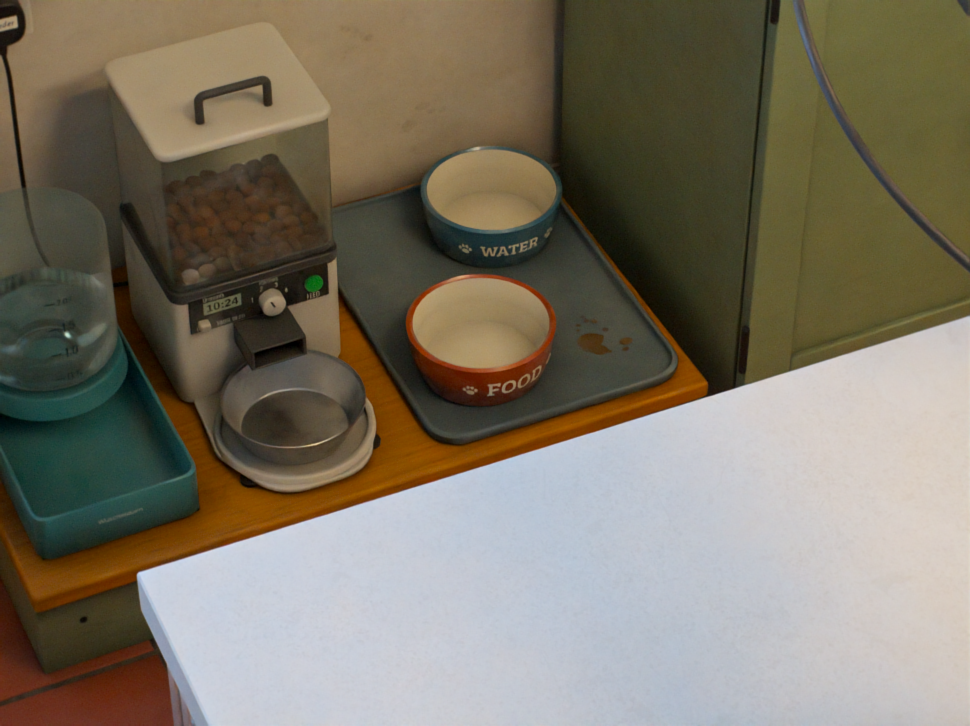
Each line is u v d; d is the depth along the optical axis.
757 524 1.698
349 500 2.650
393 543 1.684
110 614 2.632
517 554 1.678
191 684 1.597
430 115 2.976
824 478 1.729
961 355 1.819
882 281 2.788
